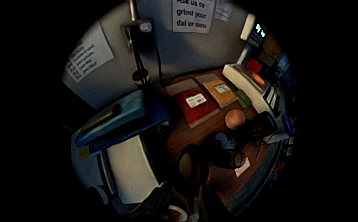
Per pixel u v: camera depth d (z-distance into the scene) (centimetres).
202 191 5.3
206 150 21.1
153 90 21.0
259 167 72.4
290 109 109.1
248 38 16.5
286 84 190.3
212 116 26.8
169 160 19.7
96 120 10.3
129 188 11.6
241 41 30.2
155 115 20.9
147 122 19.5
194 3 9.7
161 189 5.1
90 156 17.6
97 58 12.9
